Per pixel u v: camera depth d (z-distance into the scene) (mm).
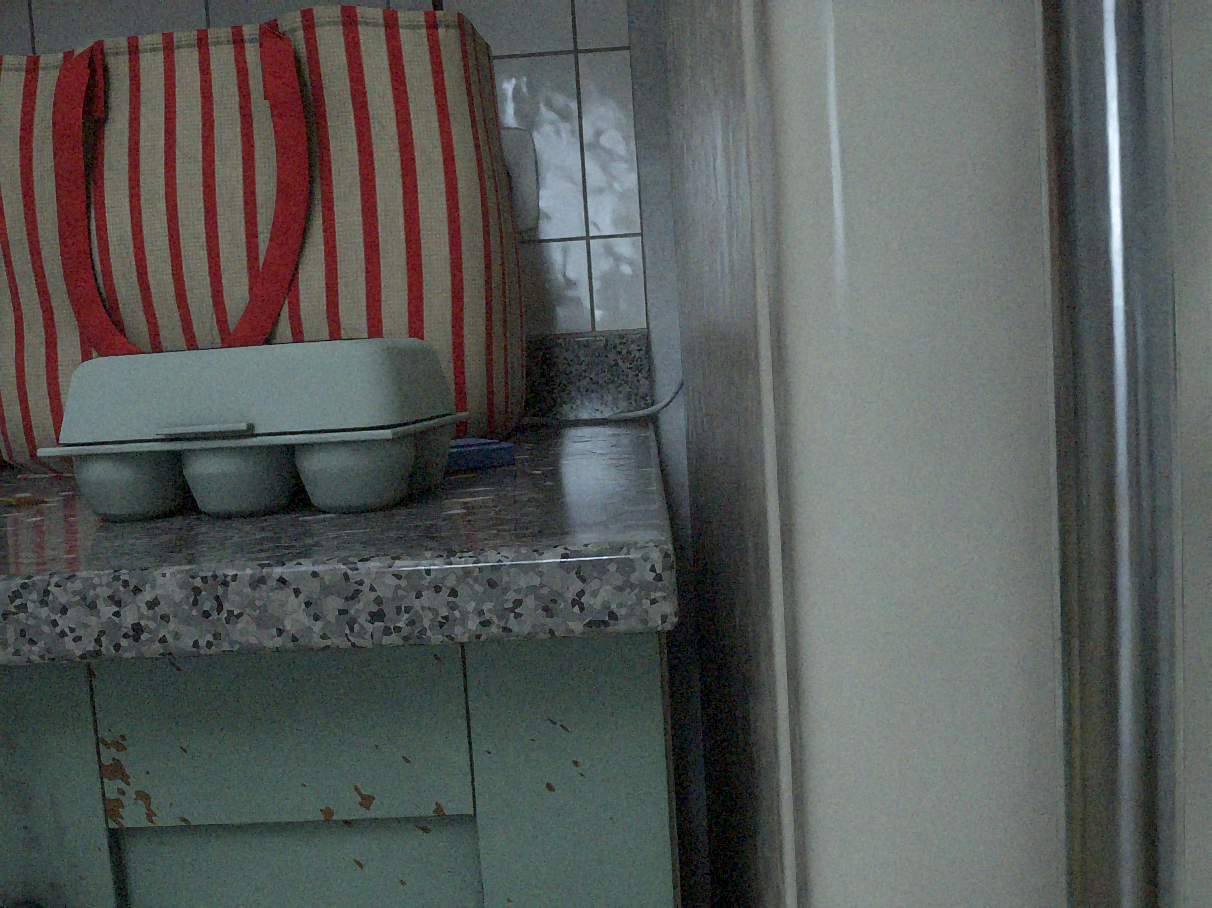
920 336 249
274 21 664
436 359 513
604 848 404
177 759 407
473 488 517
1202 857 258
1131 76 184
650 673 398
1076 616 198
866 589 254
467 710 403
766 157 272
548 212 925
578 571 350
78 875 412
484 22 912
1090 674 197
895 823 259
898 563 254
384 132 668
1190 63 241
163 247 680
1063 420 196
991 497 252
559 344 920
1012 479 251
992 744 257
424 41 666
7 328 718
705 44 445
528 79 916
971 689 256
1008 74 243
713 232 466
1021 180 245
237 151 676
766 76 262
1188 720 255
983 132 244
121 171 683
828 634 258
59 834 411
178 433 446
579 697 400
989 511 252
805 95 247
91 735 407
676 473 949
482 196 690
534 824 405
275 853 417
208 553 379
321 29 659
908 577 254
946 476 252
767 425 318
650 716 399
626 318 931
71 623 357
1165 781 195
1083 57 186
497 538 373
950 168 245
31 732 408
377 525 419
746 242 333
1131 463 190
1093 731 197
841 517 254
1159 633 193
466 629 353
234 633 355
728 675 544
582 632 352
